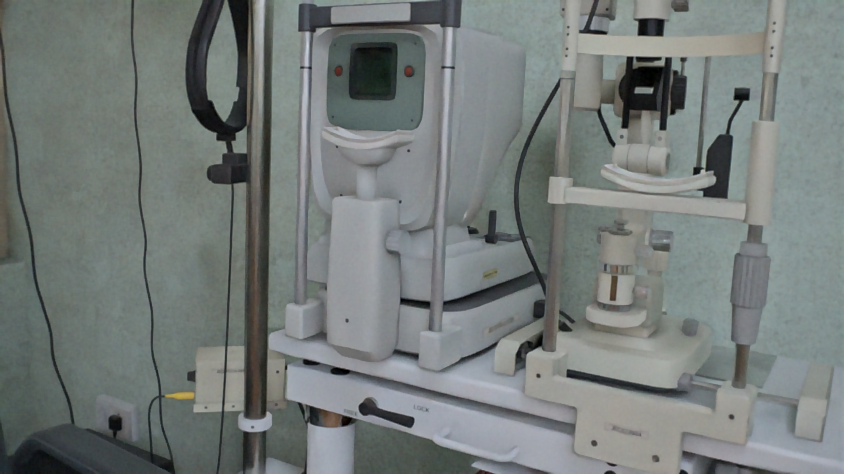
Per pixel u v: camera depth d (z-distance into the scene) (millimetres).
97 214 2123
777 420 867
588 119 1382
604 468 897
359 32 1056
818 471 767
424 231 1048
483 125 1069
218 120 1161
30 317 2341
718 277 1292
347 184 1091
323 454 1136
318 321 1097
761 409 901
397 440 1668
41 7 2169
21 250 2331
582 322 1065
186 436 2021
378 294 977
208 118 1148
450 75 921
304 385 1124
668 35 1296
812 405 813
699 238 1302
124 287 2093
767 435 821
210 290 1920
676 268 1327
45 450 1132
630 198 839
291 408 1818
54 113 2182
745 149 1251
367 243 969
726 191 1006
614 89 1080
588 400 870
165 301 2011
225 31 1812
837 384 1006
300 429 1810
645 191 833
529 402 927
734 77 1249
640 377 925
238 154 1197
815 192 1203
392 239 968
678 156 1307
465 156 1043
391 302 1004
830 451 783
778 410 899
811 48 1186
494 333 1087
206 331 1942
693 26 1274
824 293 1210
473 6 1477
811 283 1219
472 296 1115
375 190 995
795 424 856
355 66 1060
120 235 2080
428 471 1634
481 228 1514
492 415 971
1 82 2262
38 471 1164
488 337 1071
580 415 877
